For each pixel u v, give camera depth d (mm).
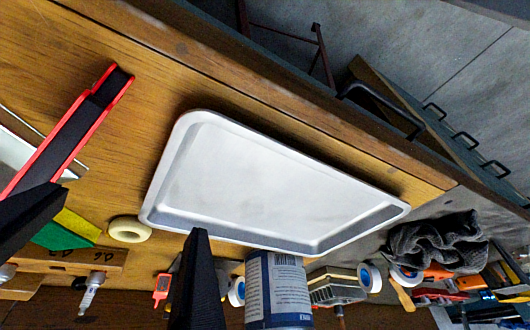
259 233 315
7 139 157
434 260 492
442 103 1243
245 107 166
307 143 199
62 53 131
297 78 190
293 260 359
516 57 1067
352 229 313
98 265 313
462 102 1246
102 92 133
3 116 152
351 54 1008
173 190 232
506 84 1176
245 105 165
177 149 163
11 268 283
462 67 1088
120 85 138
